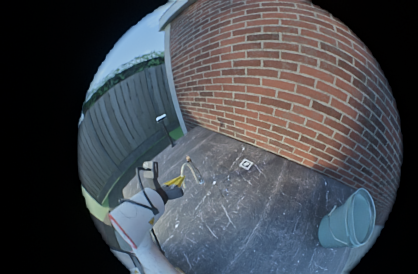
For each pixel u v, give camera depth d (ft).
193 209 1.547
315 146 1.880
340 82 0.827
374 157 0.775
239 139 3.161
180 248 0.933
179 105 3.933
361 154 1.097
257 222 1.407
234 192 1.847
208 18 0.851
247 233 1.270
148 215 0.351
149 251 0.213
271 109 2.015
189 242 1.064
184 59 2.128
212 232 1.265
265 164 2.346
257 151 2.676
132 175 4.441
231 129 3.082
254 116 2.365
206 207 1.601
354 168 1.357
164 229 1.127
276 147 2.559
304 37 0.662
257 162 2.397
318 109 1.421
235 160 2.454
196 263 0.777
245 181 2.026
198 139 3.116
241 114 2.535
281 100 1.768
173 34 1.359
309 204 1.520
